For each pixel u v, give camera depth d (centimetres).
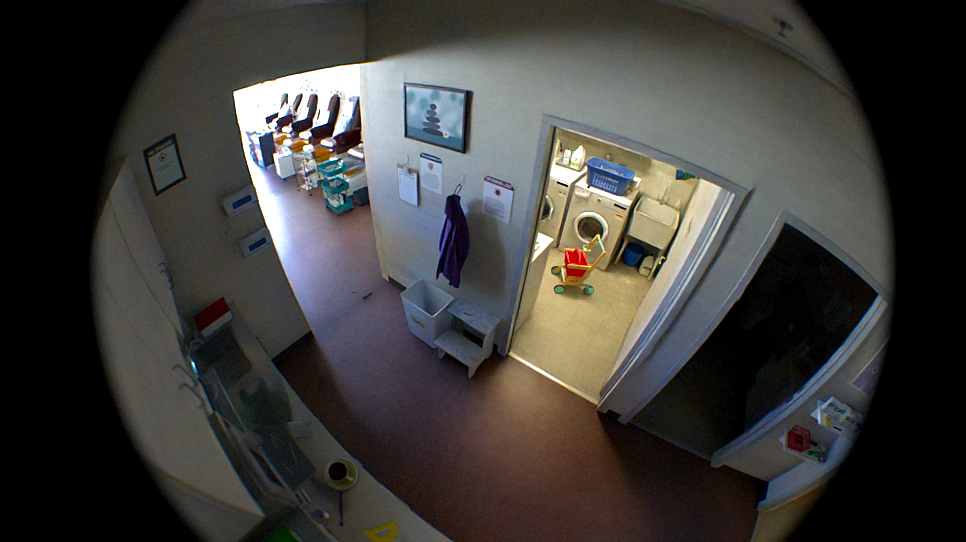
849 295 156.0
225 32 95.7
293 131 604.5
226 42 100.4
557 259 395.3
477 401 238.7
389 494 107.3
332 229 402.7
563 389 253.0
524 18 121.8
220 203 147.2
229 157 140.7
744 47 75.5
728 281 128.9
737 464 172.6
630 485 185.9
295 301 232.9
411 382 245.5
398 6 151.8
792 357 182.4
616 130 129.1
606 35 107.4
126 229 54.9
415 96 183.4
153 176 97.1
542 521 166.5
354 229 406.8
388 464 189.2
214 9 62.0
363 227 412.2
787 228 261.2
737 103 90.5
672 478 186.9
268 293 206.0
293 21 128.7
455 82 163.1
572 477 192.9
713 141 105.1
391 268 316.5
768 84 77.2
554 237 404.0
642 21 95.2
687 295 145.9
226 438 61.7
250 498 45.0
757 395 213.8
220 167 137.9
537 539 155.8
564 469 197.9
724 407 235.7
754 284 321.3
